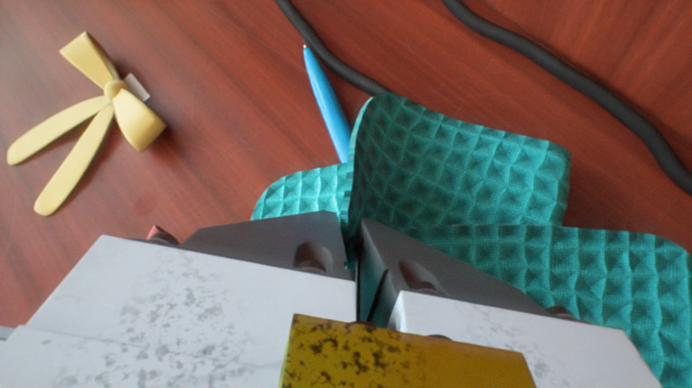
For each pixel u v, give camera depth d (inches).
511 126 7.44
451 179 6.93
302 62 8.69
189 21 9.62
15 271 8.44
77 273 2.45
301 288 2.75
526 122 7.41
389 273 3.50
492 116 7.56
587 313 6.00
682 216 6.48
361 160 6.28
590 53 7.05
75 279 2.41
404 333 2.01
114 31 9.98
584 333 2.98
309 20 8.99
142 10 10.02
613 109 6.98
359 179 6.04
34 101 9.77
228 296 2.56
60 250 8.39
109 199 8.54
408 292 2.94
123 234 8.23
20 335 2.01
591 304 6.01
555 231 6.05
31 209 8.83
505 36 7.72
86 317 2.22
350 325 1.98
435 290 3.32
